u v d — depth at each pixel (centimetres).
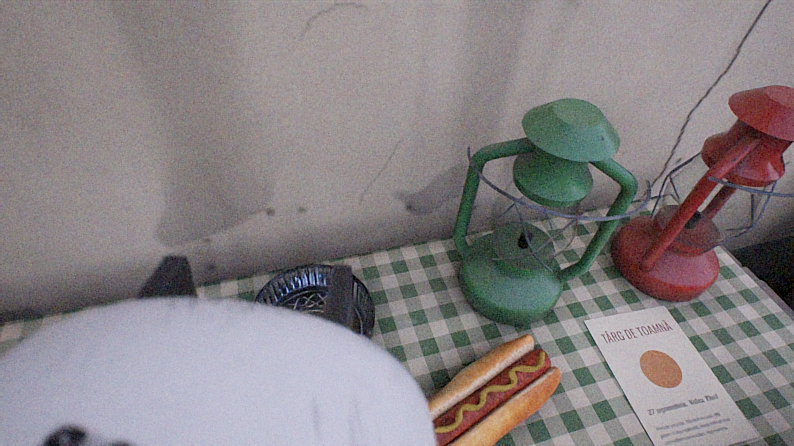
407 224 61.1
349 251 61.8
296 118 44.2
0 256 46.2
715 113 62.3
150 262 52.8
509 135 54.1
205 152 44.1
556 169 37.5
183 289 9.7
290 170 48.7
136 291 55.7
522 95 50.2
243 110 42.0
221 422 5.0
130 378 5.3
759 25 52.5
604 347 48.5
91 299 54.5
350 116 45.8
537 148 38.1
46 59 34.3
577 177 38.2
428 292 52.3
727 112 62.9
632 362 47.5
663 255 51.7
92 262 50.3
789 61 58.7
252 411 5.2
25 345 6.4
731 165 40.0
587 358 47.7
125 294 55.5
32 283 50.1
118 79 36.8
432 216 61.3
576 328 50.0
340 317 8.5
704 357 48.4
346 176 51.6
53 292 51.9
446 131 50.9
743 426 43.5
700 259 51.4
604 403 44.5
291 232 55.8
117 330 6.1
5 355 6.5
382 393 6.4
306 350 6.2
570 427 42.8
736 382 46.7
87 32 33.8
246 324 6.3
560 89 51.1
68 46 34.1
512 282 48.0
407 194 56.7
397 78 44.1
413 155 52.1
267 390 5.5
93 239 48.0
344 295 9.0
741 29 52.2
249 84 40.3
